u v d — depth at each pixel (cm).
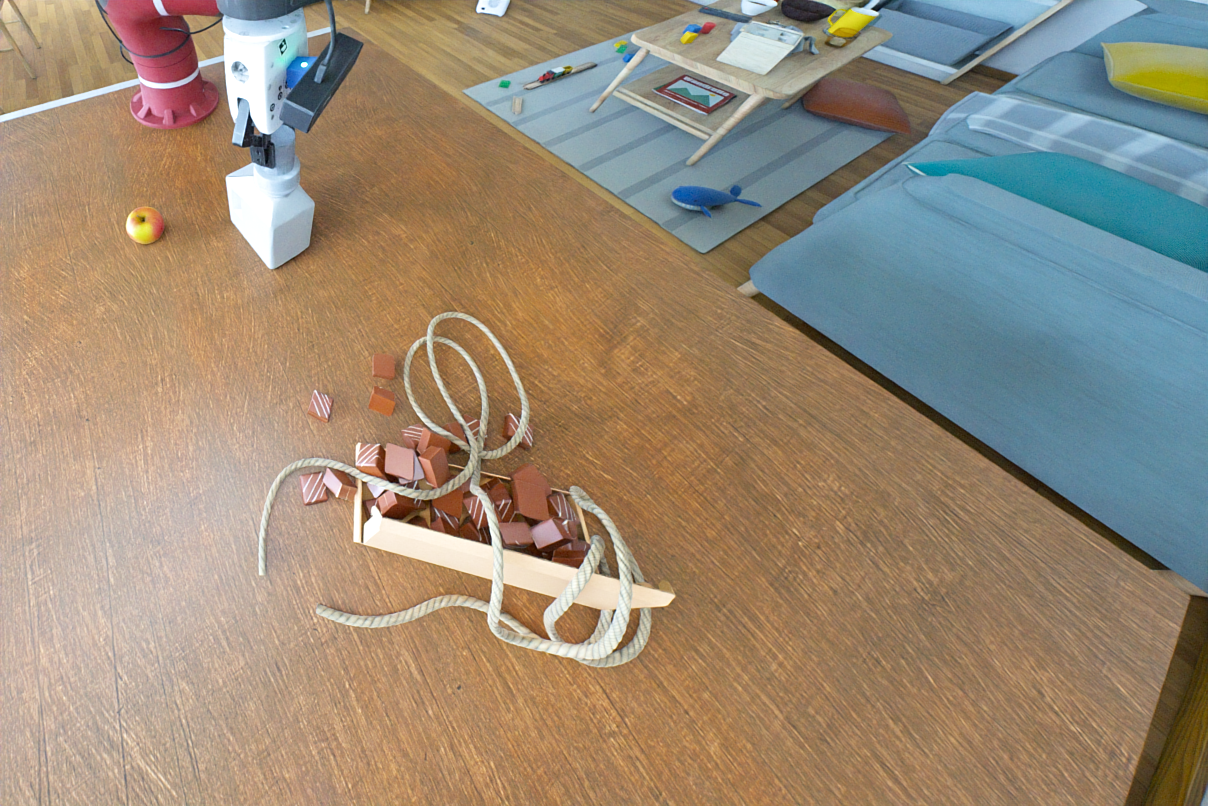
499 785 29.4
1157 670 32.1
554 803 28.8
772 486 40.8
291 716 31.8
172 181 73.7
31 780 30.1
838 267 100.6
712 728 30.8
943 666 32.6
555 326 52.9
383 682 32.8
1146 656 32.6
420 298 56.2
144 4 61.0
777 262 111.4
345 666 33.5
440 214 66.6
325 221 66.2
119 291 58.4
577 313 54.1
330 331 53.3
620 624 27.5
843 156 174.7
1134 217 84.5
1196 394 68.3
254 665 33.7
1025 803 28.3
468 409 46.5
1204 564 72.5
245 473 42.8
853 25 162.2
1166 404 70.7
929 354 92.2
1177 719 72.9
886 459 42.1
